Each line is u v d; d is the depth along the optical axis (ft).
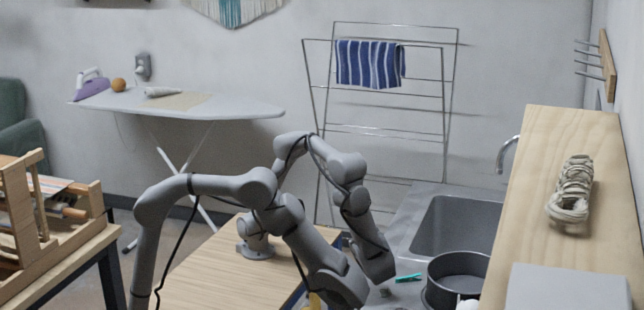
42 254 6.897
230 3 11.453
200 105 11.130
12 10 13.284
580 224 3.034
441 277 5.906
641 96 3.453
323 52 11.301
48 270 7.032
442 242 7.755
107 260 7.976
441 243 7.762
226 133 12.492
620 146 3.958
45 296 6.896
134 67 12.697
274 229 4.318
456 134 11.002
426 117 11.079
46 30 13.141
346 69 9.360
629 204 3.211
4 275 6.910
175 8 11.963
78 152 13.927
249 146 12.418
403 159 11.473
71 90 13.428
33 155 6.641
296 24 11.291
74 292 11.004
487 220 7.485
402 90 11.061
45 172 13.914
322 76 11.456
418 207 7.308
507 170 10.910
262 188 4.212
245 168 12.612
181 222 13.454
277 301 5.931
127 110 11.084
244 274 6.363
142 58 12.376
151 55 12.474
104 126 13.439
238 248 6.727
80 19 12.758
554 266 2.698
